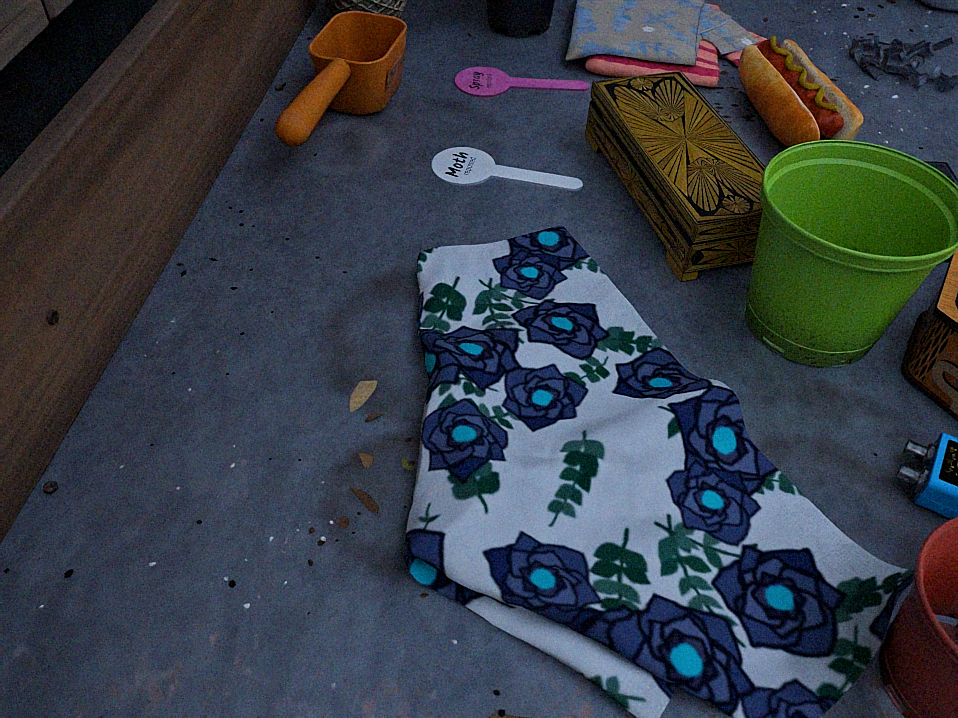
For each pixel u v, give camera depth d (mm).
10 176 444
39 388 469
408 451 502
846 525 476
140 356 549
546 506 456
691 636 413
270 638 420
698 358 562
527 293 599
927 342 533
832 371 557
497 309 583
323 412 521
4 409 440
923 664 373
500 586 417
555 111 773
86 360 514
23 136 664
